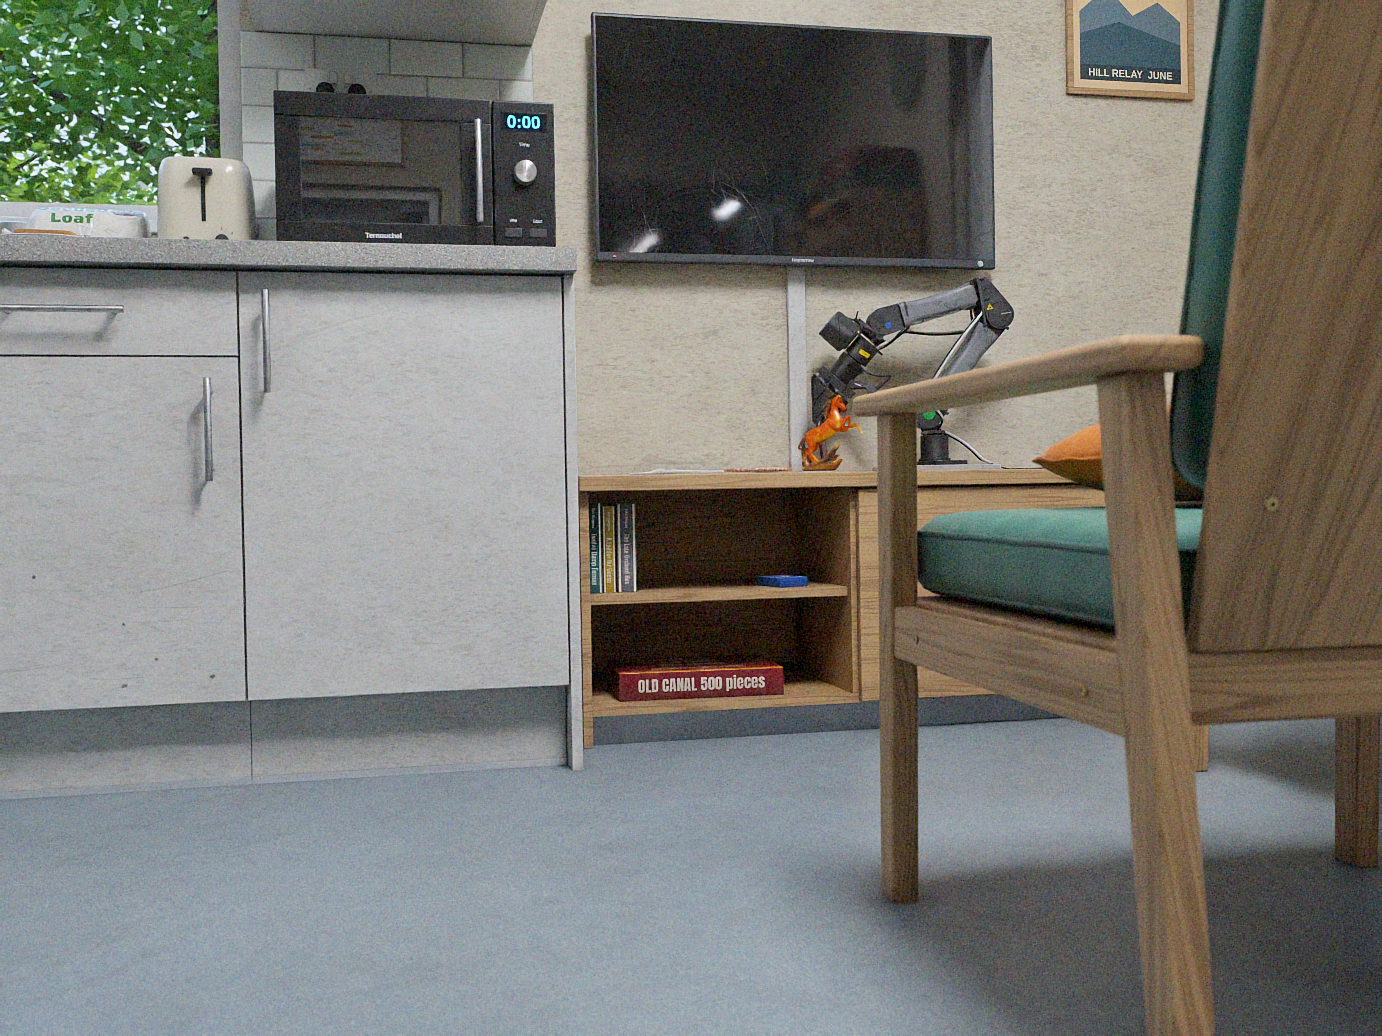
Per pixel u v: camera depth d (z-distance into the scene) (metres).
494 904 1.645
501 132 2.485
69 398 2.230
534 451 2.399
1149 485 1.045
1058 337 3.252
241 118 2.905
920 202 3.101
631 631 3.021
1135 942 1.469
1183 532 1.144
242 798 2.249
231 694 2.291
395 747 2.414
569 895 1.677
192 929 1.571
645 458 3.034
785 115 3.028
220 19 2.894
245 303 2.289
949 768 2.387
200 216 2.452
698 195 2.987
